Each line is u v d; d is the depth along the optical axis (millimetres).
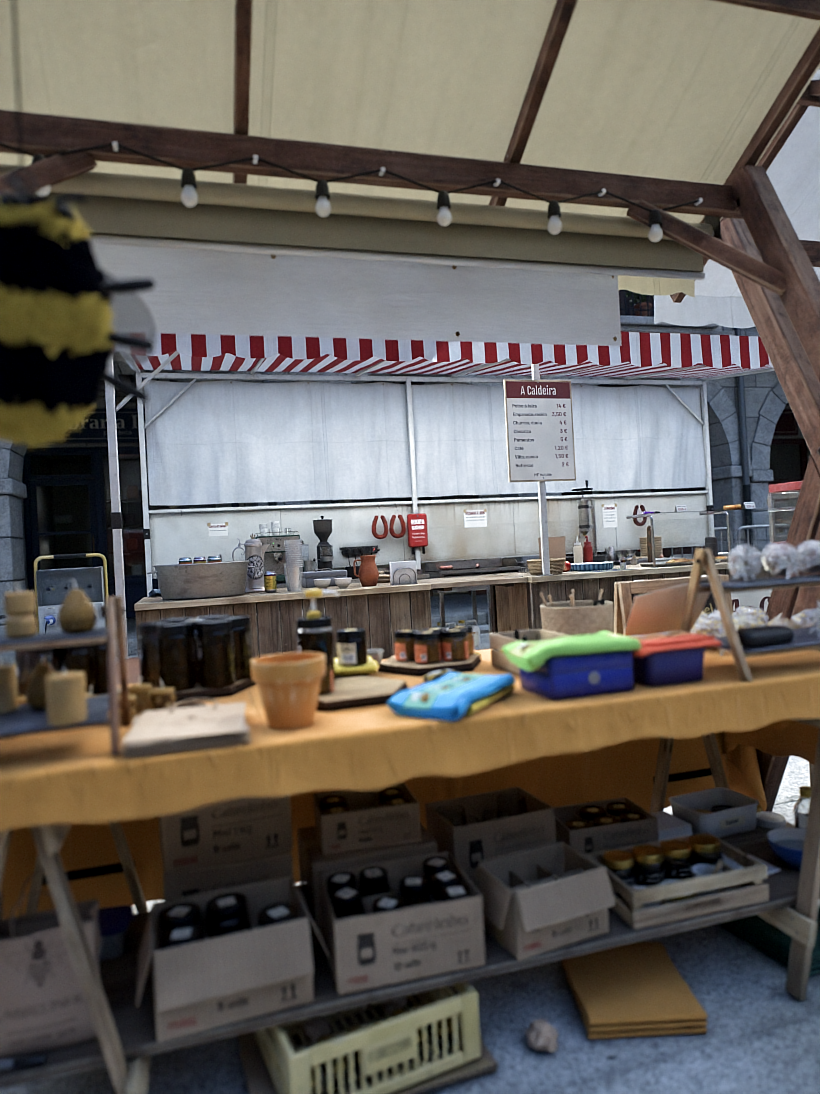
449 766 1364
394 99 2072
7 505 7737
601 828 1966
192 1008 1352
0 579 7705
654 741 2443
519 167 2242
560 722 1438
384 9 1871
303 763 1296
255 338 3652
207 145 1983
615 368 6054
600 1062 1520
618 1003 1636
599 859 1834
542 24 1980
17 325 952
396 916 1477
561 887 1565
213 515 5768
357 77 2002
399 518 6107
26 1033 1310
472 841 1844
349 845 1770
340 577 4289
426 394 6278
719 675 1668
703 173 2479
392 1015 1647
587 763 2376
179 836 1645
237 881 1692
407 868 1721
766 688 1576
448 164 2177
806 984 1676
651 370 6179
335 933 1446
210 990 1333
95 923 1411
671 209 2419
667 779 2264
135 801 1219
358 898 1552
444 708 1380
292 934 1406
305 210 2138
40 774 1180
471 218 2264
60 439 1093
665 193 2386
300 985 1420
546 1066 1516
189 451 5729
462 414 6365
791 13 2001
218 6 1804
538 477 4156
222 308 2299
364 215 2191
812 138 2642
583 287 2656
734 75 2203
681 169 2450
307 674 1359
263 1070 1511
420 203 2208
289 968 1384
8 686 1355
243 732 1289
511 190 2233
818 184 2820
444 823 1886
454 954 1505
